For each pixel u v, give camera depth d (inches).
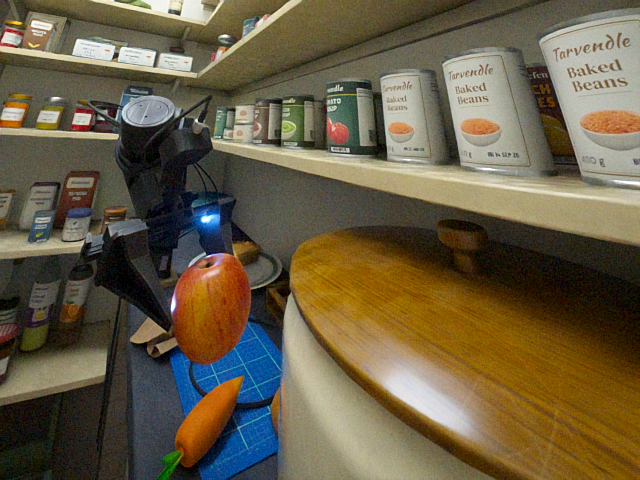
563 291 6.99
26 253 29.87
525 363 4.78
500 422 3.90
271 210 35.46
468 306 6.52
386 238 11.33
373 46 24.55
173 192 11.59
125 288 8.98
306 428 5.81
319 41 26.25
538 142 8.35
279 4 41.49
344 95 15.41
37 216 32.81
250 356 17.21
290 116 21.83
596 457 3.26
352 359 5.47
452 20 18.42
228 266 8.93
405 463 4.26
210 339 7.58
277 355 17.39
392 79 13.48
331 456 5.03
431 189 8.08
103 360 31.39
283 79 38.73
